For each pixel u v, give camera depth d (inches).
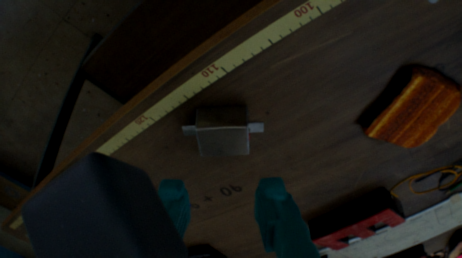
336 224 19.77
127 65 39.95
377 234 24.45
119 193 2.00
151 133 14.09
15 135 63.25
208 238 23.61
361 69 11.44
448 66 11.07
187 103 12.73
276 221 6.58
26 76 50.24
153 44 37.68
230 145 12.85
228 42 10.56
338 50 10.79
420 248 28.71
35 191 19.02
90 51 42.65
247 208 19.75
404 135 13.71
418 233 25.74
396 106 12.20
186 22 35.53
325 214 20.80
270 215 6.77
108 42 36.95
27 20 41.32
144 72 41.01
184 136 14.29
